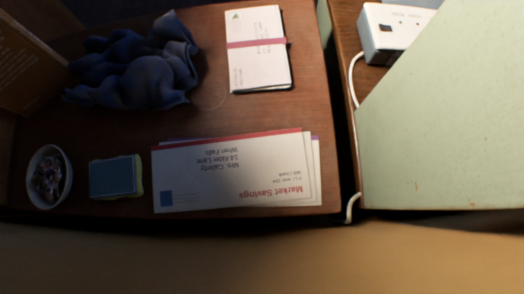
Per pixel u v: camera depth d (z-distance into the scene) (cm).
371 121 35.6
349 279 13.9
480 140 14.6
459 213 36.9
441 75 18.6
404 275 12.9
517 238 14.0
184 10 44.9
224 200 36.1
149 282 14.3
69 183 35.5
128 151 39.0
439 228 26.5
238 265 19.7
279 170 36.8
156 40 38.1
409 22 39.9
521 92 10.6
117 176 36.0
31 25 74.0
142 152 38.9
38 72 34.9
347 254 20.9
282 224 57.3
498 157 12.9
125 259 20.4
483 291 8.1
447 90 18.0
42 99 40.5
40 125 40.9
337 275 15.1
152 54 37.9
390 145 29.9
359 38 46.9
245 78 39.3
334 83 58.0
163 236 38.6
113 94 34.5
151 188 37.6
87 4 148.2
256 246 28.9
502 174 12.5
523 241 12.8
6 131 38.5
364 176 39.6
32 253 17.5
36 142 40.2
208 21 44.0
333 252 22.4
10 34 25.7
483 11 12.4
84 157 39.1
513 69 10.9
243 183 36.5
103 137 39.8
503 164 12.4
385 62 44.4
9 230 28.5
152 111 40.4
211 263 20.5
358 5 48.8
